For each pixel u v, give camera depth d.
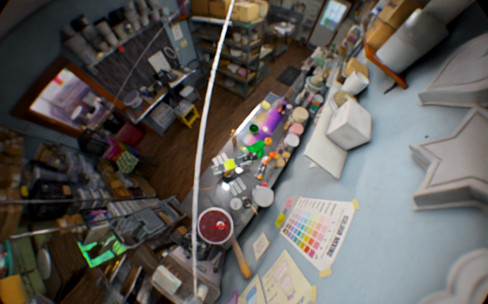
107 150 1.309
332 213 0.381
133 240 1.154
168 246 1.088
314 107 1.464
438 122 0.132
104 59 0.893
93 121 1.349
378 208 0.223
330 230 0.337
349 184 0.385
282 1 2.751
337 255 0.250
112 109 1.459
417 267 0.080
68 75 0.855
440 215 0.085
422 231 0.102
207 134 2.401
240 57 1.735
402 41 0.178
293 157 1.476
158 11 0.936
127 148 1.875
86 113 1.387
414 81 0.222
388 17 0.194
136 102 1.532
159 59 1.550
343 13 2.104
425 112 0.171
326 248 0.300
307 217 0.510
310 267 0.298
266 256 0.571
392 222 0.169
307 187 0.704
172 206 1.959
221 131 2.428
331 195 0.452
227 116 2.541
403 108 0.255
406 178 0.182
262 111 1.511
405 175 0.188
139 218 1.026
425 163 0.141
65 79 0.844
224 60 2.195
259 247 0.715
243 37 1.363
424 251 0.083
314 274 0.266
